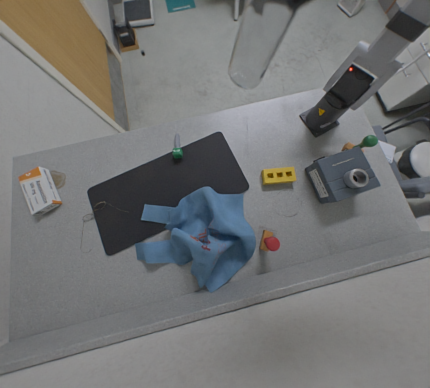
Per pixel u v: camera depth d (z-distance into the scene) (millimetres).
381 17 1686
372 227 397
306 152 438
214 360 195
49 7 848
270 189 418
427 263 283
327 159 364
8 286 449
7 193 495
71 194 421
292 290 290
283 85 1533
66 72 857
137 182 422
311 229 397
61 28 898
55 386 218
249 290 312
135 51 1631
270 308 268
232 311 287
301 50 1612
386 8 1678
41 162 440
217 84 1543
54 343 298
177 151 410
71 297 373
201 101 1507
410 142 1404
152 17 1644
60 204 415
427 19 233
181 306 317
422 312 189
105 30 1435
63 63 851
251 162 434
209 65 1587
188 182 420
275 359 177
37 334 357
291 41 1636
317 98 471
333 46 1618
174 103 1506
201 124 458
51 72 743
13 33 614
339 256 364
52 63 781
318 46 1620
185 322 281
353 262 319
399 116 1455
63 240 398
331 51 1606
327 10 1713
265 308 271
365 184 332
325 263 347
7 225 477
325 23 1678
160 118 1476
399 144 1401
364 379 139
